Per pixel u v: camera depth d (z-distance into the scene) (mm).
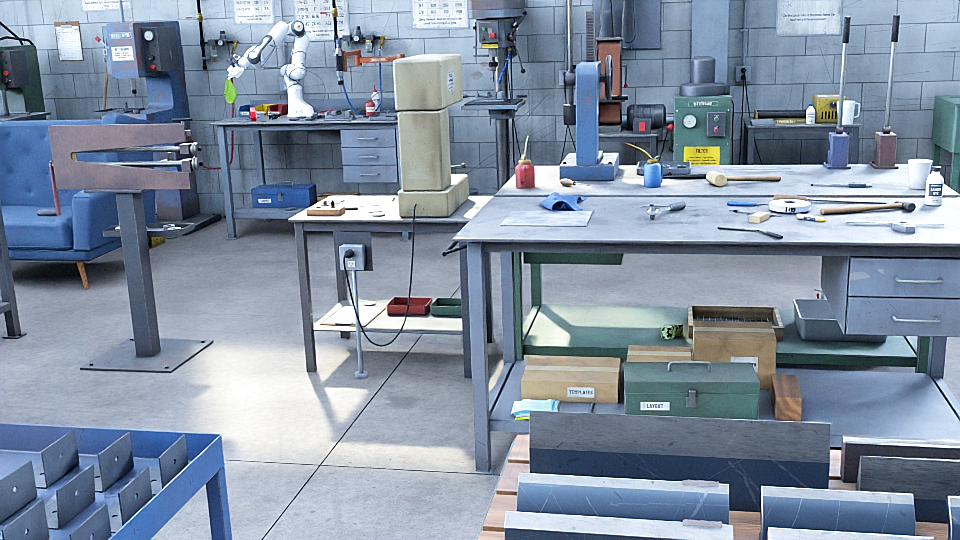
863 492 1401
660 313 4759
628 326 4584
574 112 4514
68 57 8378
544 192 4169
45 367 4917
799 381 3854
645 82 7548
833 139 4448
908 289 3191
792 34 7262
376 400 4349
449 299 4955
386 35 7830
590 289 5931
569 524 1360
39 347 5225
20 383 4709
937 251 3159
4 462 1963
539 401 3710
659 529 1337
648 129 7031
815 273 6104
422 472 3655
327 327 4706
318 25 7909
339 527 3284
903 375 3878
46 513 1746
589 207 3827
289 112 7666
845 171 4415
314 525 3303
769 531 1313
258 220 8286
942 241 3111
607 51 7103
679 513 1432
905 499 1388
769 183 4192
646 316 4721
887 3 7094
